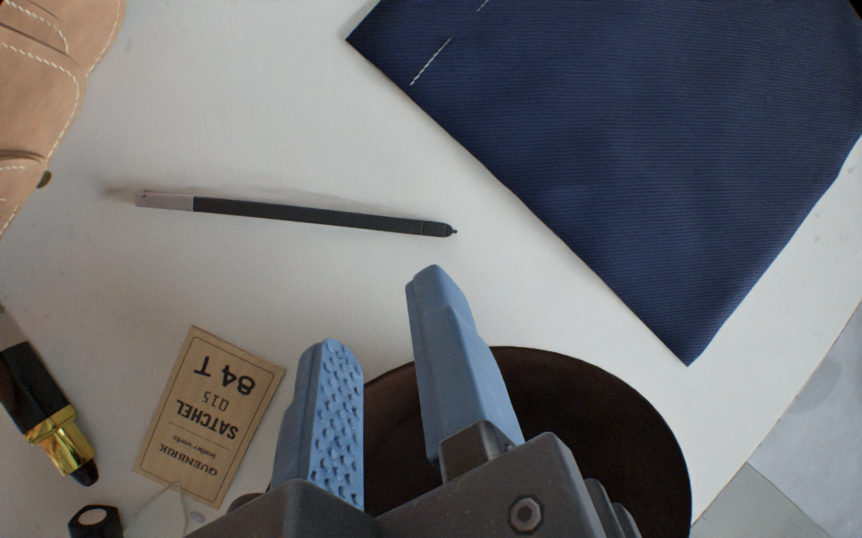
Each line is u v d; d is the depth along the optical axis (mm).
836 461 1237
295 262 187
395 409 191
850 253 215
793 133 199
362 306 193
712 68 189
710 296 208
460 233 192
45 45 111
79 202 174
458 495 56
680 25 185
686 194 197
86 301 181
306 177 182
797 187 203
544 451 53
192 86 171
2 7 96
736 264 206
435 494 58
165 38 167
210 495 199
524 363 169
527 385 188
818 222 210
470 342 92
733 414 223
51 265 177
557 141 186
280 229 185
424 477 208
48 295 179
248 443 196
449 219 191
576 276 201
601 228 193
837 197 209
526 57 180
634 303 204
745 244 205
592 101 186
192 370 188
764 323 216
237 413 194
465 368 82
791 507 359
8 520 193
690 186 197
